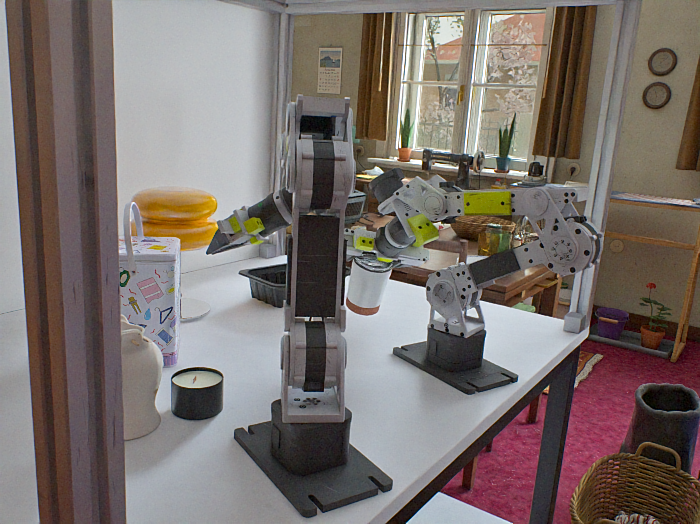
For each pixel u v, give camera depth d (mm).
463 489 2215
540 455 1538
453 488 2217
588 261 977
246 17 1714
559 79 3862
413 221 1160
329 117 868
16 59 345
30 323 383
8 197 1285
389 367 1168
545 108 4013
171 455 839
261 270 1549
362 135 4785
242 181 1819
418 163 4728
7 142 1262
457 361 1132
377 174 4651
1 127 1248
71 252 359
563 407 1485
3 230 1289
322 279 801
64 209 351
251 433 898
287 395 787
